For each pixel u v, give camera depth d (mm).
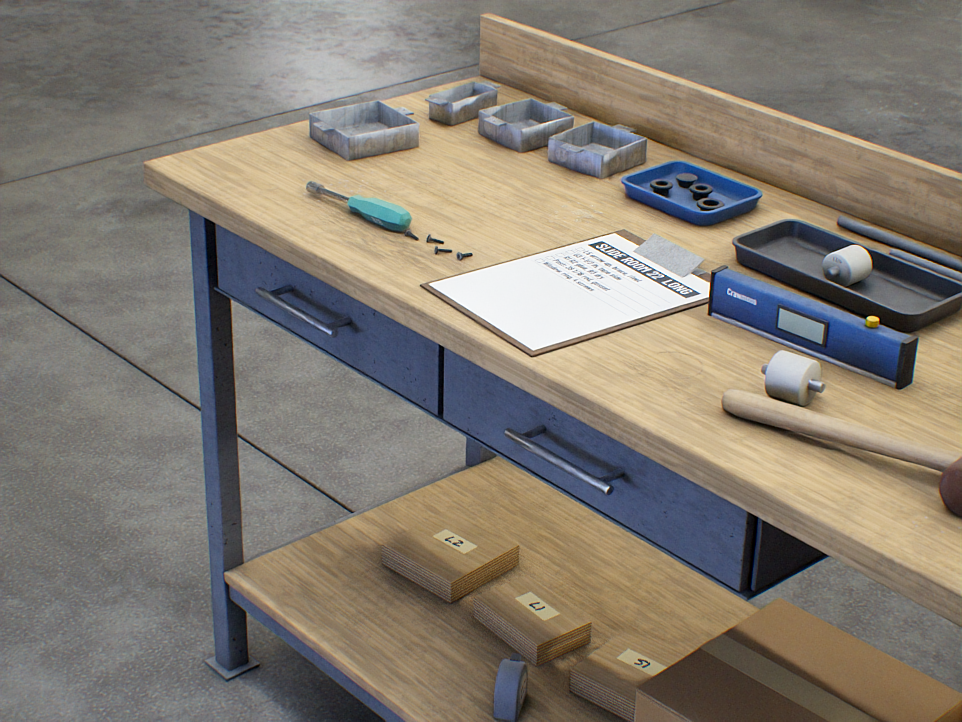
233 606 2841
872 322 1963
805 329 2018
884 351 1956
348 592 2753
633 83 2643
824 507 1739
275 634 2990
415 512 2962
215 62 5723
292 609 2710
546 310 2113
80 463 3477
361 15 6218
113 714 2796
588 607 2728
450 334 2091
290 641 2713
